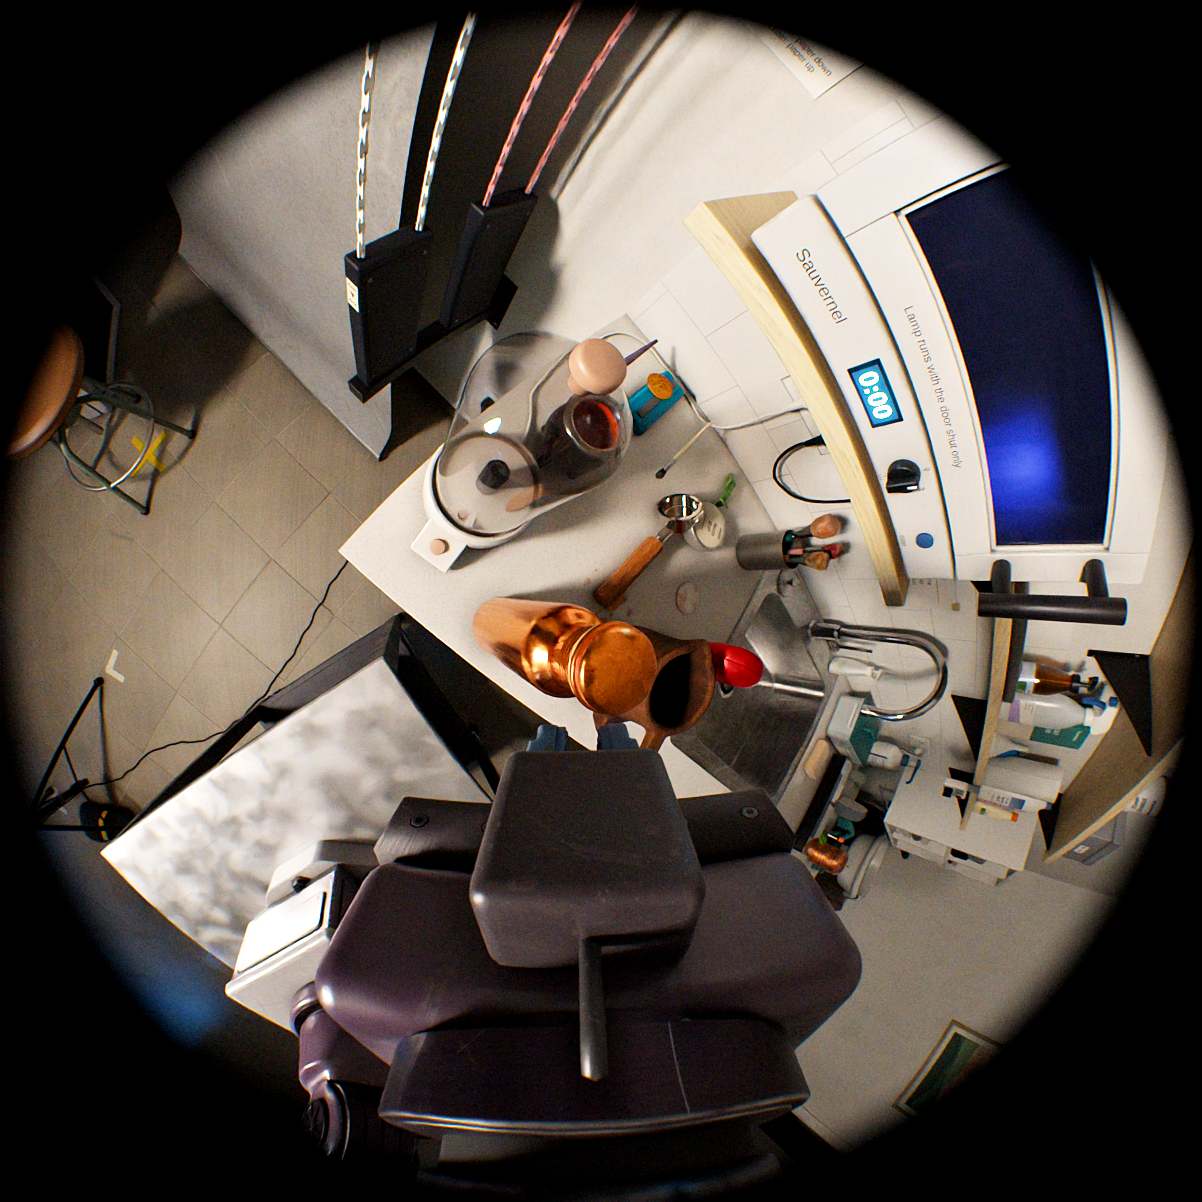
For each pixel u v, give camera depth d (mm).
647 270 447
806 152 198
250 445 872
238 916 282
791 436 550
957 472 203
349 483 1064
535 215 436
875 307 162
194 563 807
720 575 662
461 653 440
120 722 651
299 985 194
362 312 348
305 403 952
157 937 590
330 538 1047
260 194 314
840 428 249
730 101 183
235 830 298
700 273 404
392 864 58
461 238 384
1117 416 84
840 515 607
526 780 59
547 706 501
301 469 975
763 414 552
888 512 303
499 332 745
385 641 539
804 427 519
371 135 195
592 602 529
